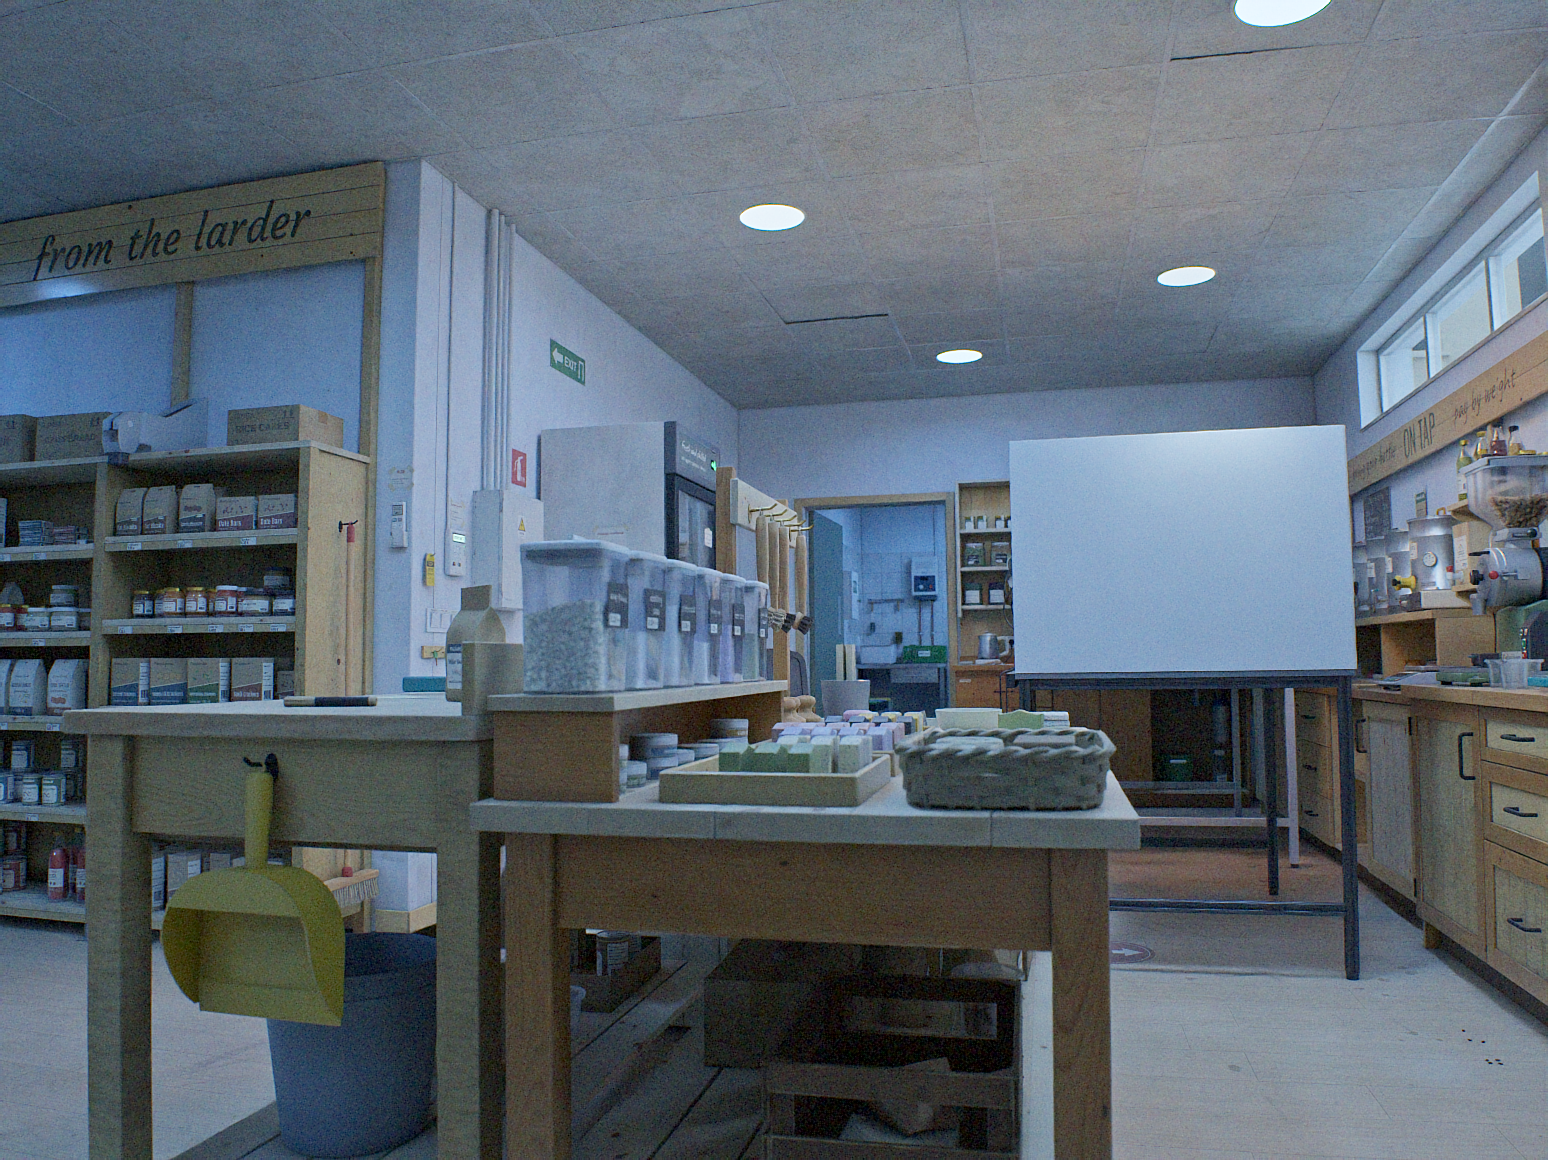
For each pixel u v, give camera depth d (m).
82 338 4.362
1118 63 3.420
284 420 3.711
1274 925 3.782
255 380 4.139
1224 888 4.414
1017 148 4.017
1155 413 7.529
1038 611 3.383
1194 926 3.802
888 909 1.212
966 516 7.693
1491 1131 2.065
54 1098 2.296
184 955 1.438
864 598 11.098
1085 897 1.150
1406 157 4.046
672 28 3.221
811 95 3.627
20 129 3.691
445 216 4.194
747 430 8.218
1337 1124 2.139
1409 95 3.582
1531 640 3.060
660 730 1.847
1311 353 6.767
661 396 6.586
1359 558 5.398
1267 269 5.280
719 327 6.199
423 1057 1.638
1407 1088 2.302
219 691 3.670
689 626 1.641
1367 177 4.228
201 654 4.053
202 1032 2.755
